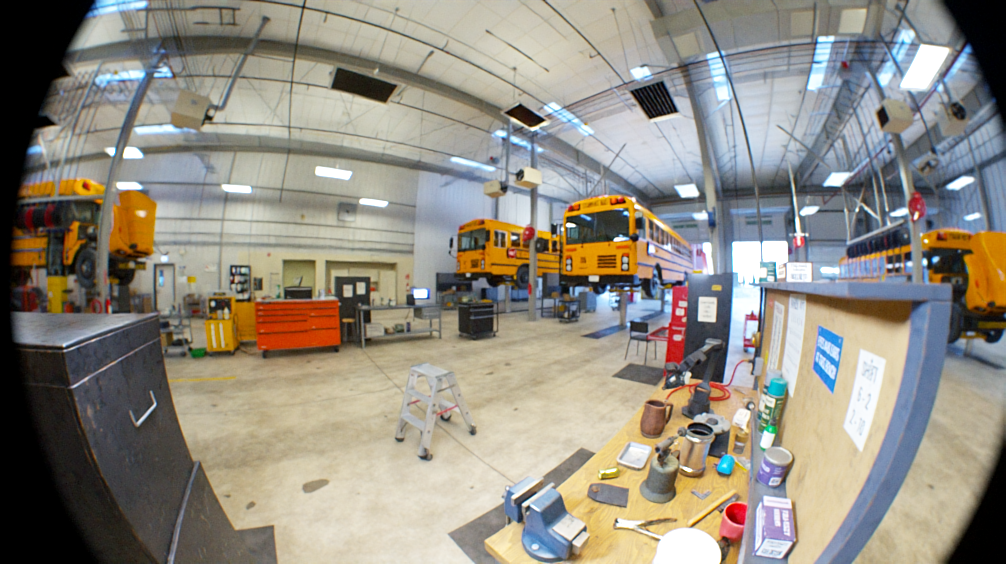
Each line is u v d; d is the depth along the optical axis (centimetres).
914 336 7.9
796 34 185.2
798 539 17.9
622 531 55.9
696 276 272.3
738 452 80.4
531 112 611.3
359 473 161.9
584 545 48.0
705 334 263.2
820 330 39.9
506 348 608.9
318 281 1025.1
